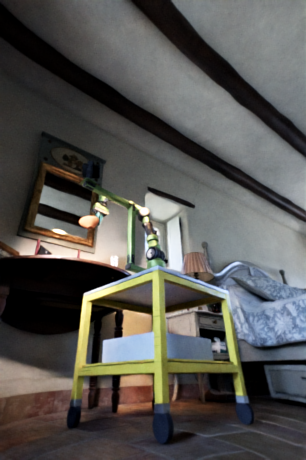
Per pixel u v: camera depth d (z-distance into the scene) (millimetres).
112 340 1240
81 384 1201
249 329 2395
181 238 3306
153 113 2917
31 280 1515
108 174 2838
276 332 2151
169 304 1601
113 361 1187
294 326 2041
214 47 2366
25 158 2309
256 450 813
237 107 2878
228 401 2051
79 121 2905
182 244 3268
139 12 2156
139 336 1125
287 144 3357
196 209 3583
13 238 1970
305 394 2015
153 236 1553
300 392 2039
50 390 1729
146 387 2109
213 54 2310
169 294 1405
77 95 2723
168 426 812
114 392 1553
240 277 2937
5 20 2144
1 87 2474
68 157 2562
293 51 2448
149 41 2312
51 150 2467
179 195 3477
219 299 1378
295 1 2202
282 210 4701
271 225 4809
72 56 2409
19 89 2588
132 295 1408
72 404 1159
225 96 2762
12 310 1746
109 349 1234
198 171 3752
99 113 2907
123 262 2477
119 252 2497
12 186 2133
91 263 1411
